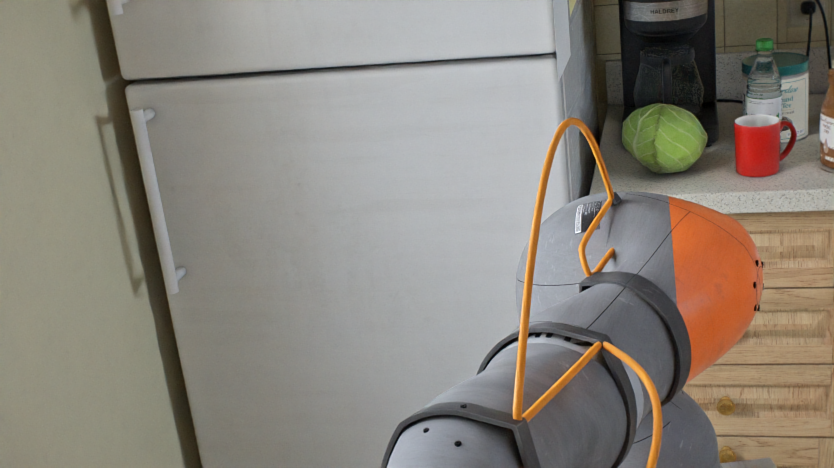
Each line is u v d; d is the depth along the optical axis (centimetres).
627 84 241.5
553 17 182.8
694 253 106.5
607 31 257.9
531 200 194.4
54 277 186.8
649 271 104.1
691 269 105.2
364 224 202.4
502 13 183.8
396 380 212.7
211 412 223.9
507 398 82.4
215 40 195.5
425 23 187.0
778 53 227.7
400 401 214.2
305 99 196.1
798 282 207.6
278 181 202.8
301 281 209.2
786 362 213.7
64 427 188.4
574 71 210.1
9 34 176.4
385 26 188.5
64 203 190.4
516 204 195.2
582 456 88.1
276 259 208.6
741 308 107.8
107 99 205.5
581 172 217.6
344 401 216.7
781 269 207.3
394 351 210.5
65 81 191.8
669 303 101.9
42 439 182.0
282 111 197.8
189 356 220.1
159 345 222.5
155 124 203.6
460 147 193.5
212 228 208.9
